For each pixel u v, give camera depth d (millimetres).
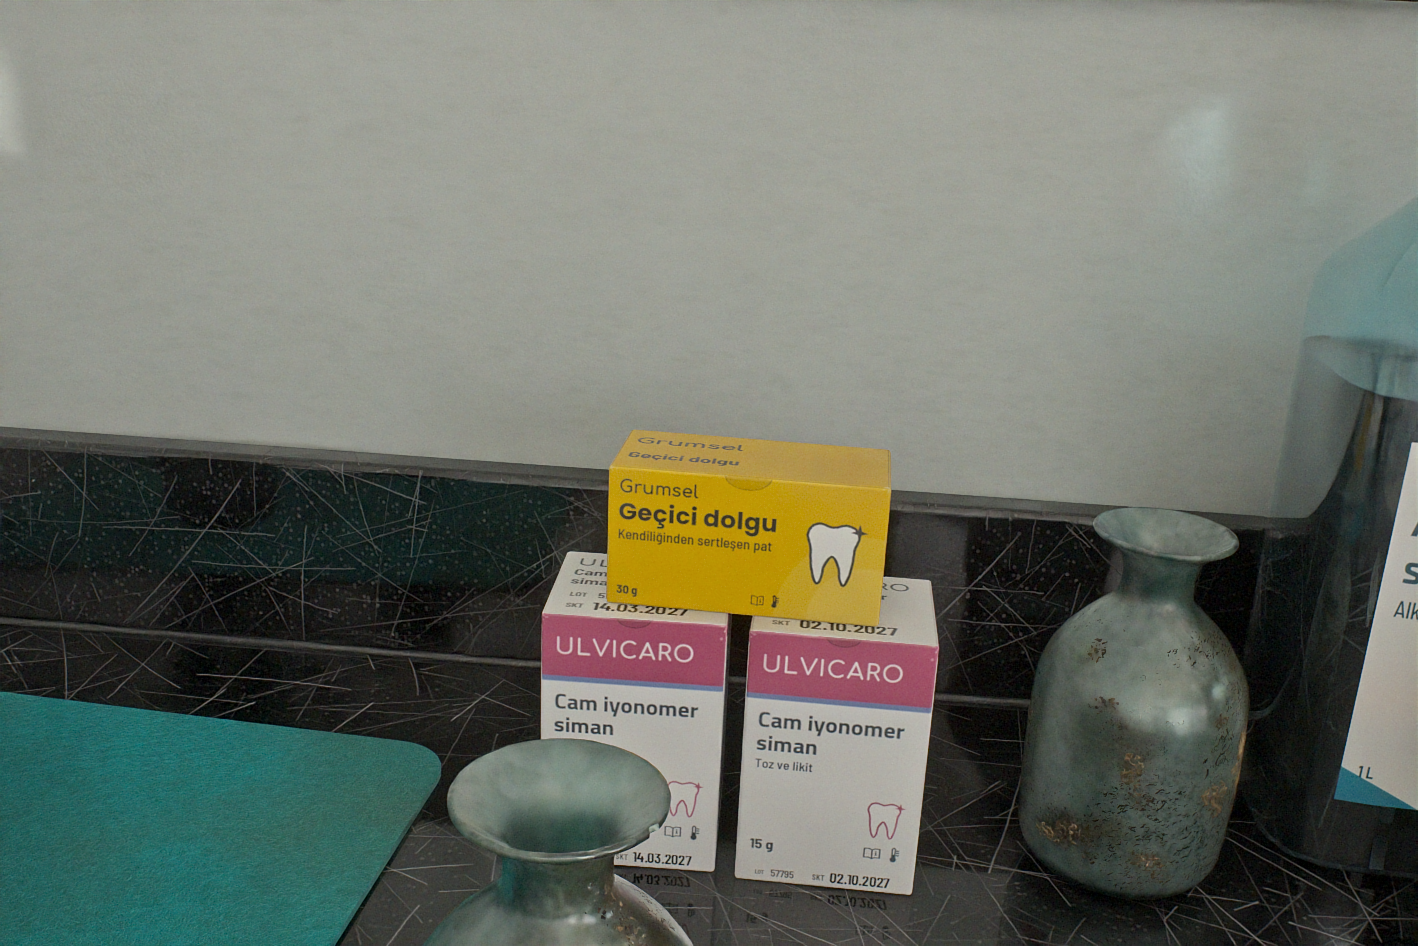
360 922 422
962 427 566
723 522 424
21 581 598
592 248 555
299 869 441
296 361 580
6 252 575
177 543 586
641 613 431
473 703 556
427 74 539
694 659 431
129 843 450
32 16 544
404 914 427
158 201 563
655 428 577
